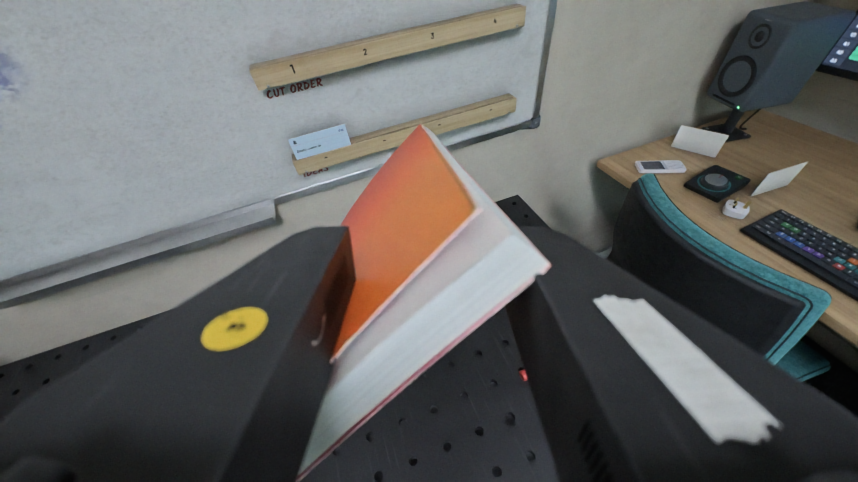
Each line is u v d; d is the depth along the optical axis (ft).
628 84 3.175
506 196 3.642
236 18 1.782
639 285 0.225
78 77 1.713
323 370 0.237
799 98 3.661
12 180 1.907
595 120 3.343
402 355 0.261
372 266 0.322
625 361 0.166
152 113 1.934
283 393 0.172
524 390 1.600
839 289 2.198
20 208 2.016
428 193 0.324
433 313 0.245
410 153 0.603
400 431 1.536
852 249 2.338
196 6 1.694
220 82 1.952
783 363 2.733
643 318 0.193
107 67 1.728
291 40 1.938
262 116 2.160
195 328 0.189
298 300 0.210
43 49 1.600
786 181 2.898
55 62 1.645
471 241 0.249
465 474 1.393
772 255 2.458
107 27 1.629
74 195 2.075
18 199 1.981
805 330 1.658
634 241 2.307
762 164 3.185
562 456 0.185
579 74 2.892
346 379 0.268
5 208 1.987
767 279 1.593
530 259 0.231
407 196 0.391
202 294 0.218
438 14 2.126
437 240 0.226
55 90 1.715
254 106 2.103
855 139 3.369
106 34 1.644
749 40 2.953
